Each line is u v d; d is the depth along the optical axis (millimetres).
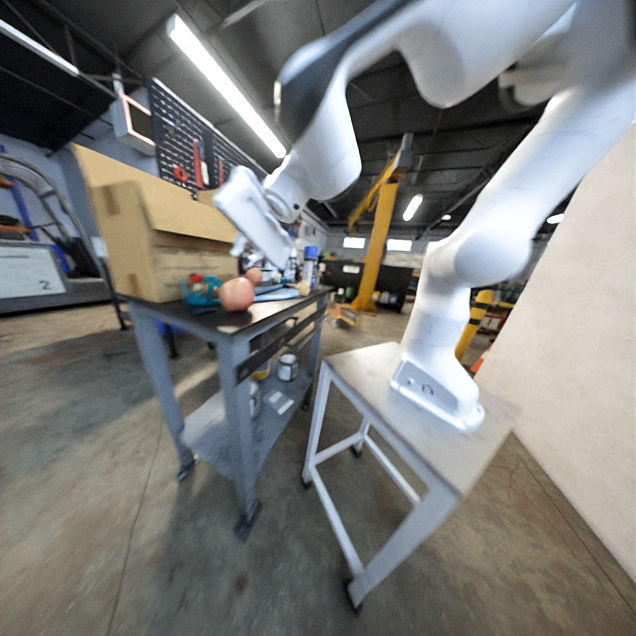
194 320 312
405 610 489
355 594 456
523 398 1142
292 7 1955
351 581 506
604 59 176
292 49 2401
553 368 1002
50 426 904
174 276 410
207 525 633
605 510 657
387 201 3199
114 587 477
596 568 572
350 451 963
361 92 2788
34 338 1713
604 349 792
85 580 480
